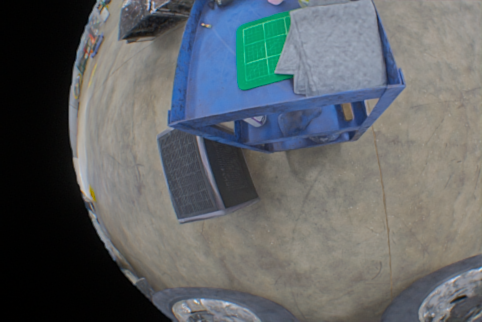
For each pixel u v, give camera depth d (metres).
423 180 1.127
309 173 1.160
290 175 1.159
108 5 3.028
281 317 0.590
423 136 1.189
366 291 0.949
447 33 1.369
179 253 0.995
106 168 1.145
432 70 1.291
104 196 1.035
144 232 1.007
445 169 1.135
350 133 1.072
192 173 0.703
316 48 0.380
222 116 0.351
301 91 0.392
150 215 1.064
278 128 0.736
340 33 0.389
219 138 0.517
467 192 1.086
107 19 2.271
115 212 1.006
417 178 1.131
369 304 0.910
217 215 0.665
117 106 1.325
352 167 1.162
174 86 0.357
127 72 1.420
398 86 0.333
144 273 0.792
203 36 0.445
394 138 1.193
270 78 0.405
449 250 0.988
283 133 0.720
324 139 1.035
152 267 0.881
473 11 1.450
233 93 0.403
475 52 1.330
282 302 0.927
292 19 0.391
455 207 1.068
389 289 0.942
